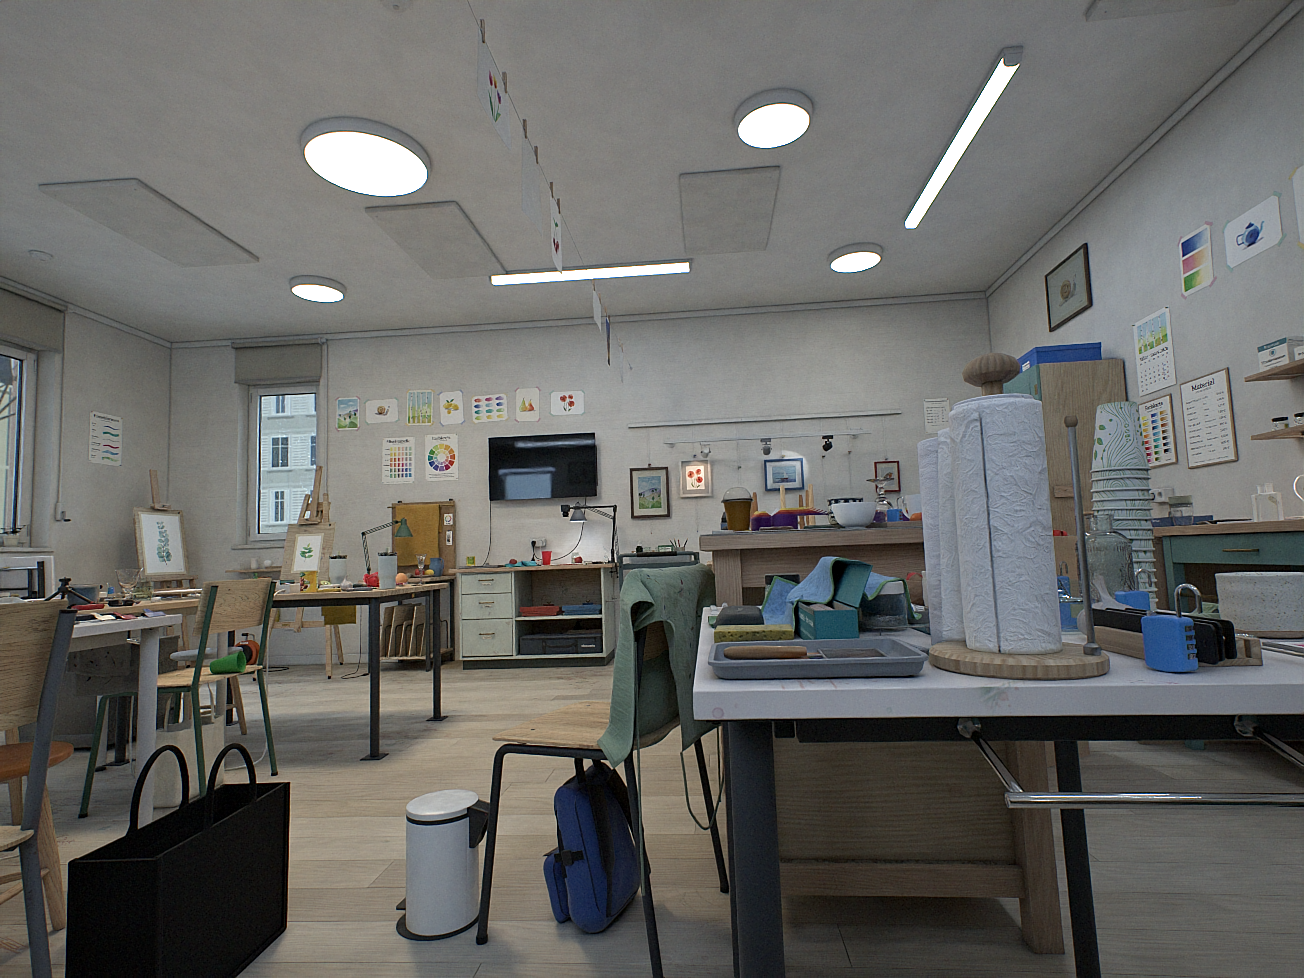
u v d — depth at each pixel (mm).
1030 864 1456
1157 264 3689
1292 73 2848
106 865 1263
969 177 4023
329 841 2153
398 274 5068
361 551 6115
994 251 5052
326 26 2741
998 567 627
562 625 5886
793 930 1553
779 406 5911
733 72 3070
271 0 2613
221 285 5172
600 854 1556
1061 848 1927
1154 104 3432
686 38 2860
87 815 2481
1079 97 3349
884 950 1467
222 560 6216
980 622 639
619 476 5977
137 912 1256
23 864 1112
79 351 5505
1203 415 3385
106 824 2393
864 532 1509
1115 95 3348
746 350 5976
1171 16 2867
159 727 3697
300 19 2704
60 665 1132
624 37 2843
